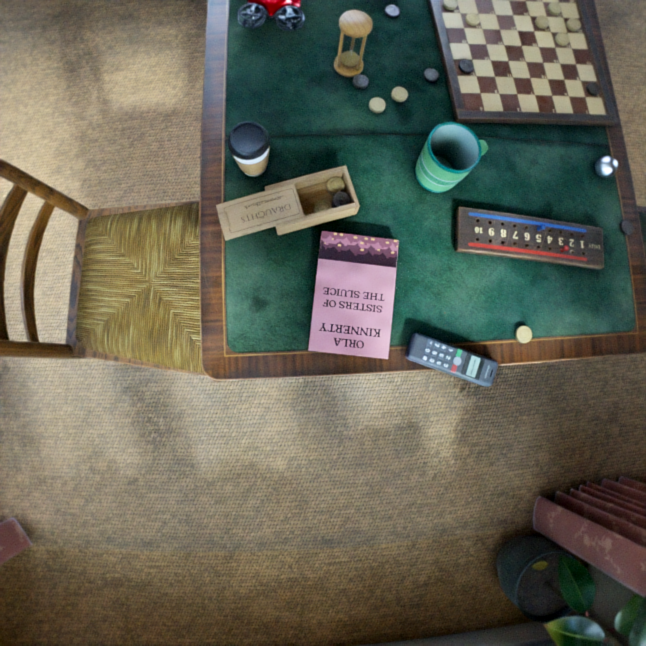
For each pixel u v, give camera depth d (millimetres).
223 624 1346
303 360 727
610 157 748
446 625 1376
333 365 728
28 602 1320
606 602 1306
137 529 1366
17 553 1243
